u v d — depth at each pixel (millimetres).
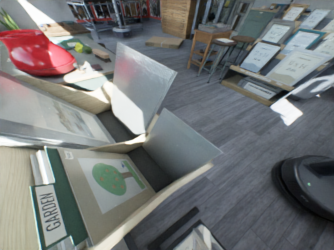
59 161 284
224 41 1522
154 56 2674
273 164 1101
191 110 1548
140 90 508
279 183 916
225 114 1516
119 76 601
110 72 748
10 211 197
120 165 485
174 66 2372
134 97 559
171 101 1657
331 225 825
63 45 986
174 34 3756
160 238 741
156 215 836
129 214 308
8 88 368
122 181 406
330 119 1506
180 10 3118
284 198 924
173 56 2702
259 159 1129
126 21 3807
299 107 1644
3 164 241
